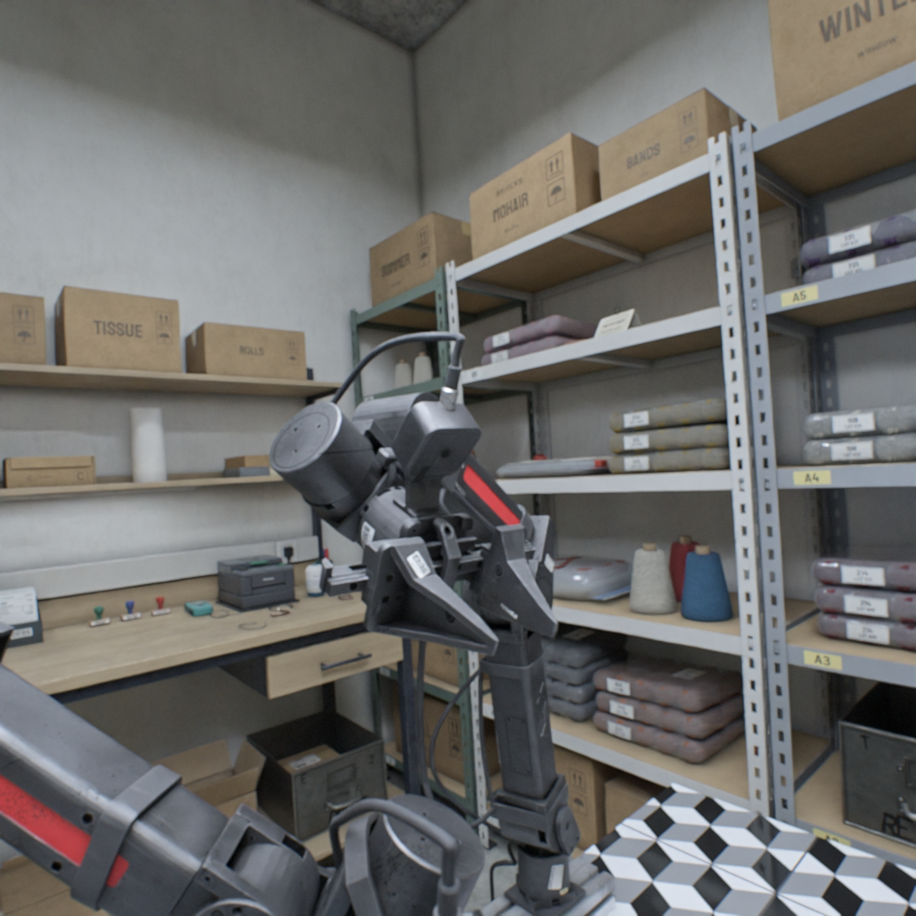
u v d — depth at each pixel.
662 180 1.444
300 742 2.198
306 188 2.493
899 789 1.149
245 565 2.022
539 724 0.646
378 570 0.347
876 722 1.398
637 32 1.970
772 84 1.655
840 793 1.339
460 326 2.699
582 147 1.723
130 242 2.039
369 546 0.353
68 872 0.294
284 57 2.452
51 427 1.864
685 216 1.680
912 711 1.440
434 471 0.403
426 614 0.359
